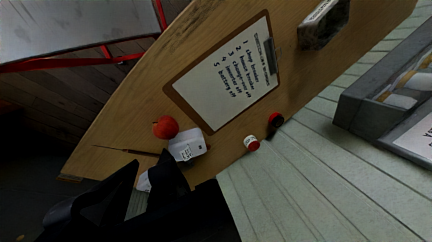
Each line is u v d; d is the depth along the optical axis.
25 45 0.149
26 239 0.573
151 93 0.230
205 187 0.059
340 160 0.292
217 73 0.249
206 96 0.274
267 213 0.332
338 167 0.287
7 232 0.536
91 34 0.173
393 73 0.203
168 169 0.071
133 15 0.179
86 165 0.273
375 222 0.197
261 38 0.233
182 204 0.052
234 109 0.327
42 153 0.884
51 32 0.154
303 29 0.232
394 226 0.180
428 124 0.199
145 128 0.272
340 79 0.418
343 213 0.234
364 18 0.291
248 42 0.229
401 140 0.216
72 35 0.165
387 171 0.223
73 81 0.739
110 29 0.179
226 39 0.214
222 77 0.258
